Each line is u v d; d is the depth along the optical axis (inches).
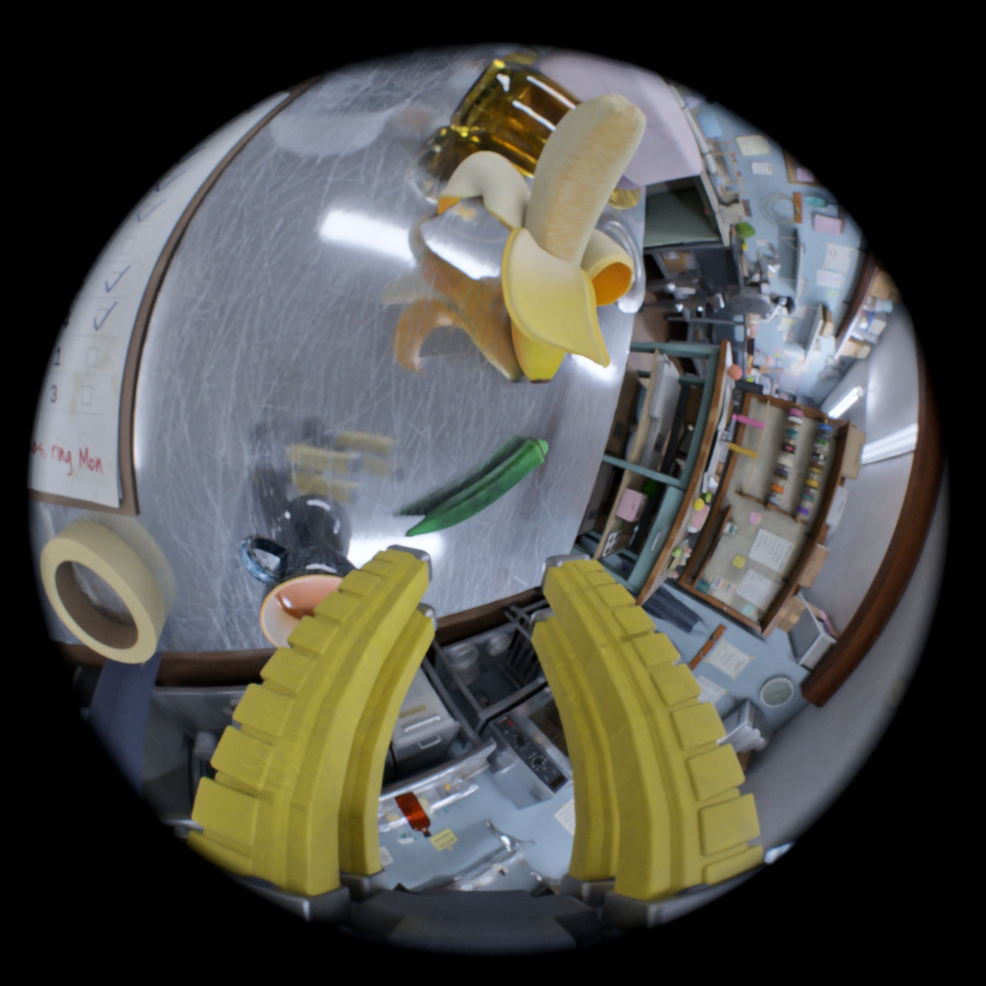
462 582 9.19
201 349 2.41
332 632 1.98
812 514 29.35
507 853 20.11
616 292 5.05
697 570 54.40
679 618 54.44
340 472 5.31
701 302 45.42
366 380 4.87
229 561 4.12
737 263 28.00
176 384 2.29
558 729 54.02
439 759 44.64
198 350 2.37
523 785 31.05
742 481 44.90
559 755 33.39
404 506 6.66
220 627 4.17
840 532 36.58
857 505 28.59
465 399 6.49
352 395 4.82
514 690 71.88
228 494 3.78
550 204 2.33
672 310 54.41
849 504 33.80
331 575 3.95
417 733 32.27
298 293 3.18
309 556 4.14
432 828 25.84
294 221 2.24
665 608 58.31
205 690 20.56
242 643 4.69
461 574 8.98
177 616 3.21
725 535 48.63
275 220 1.98
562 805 33.91
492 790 38.08
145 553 2.47
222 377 2.94
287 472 4.54
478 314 5.63
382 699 2.37
